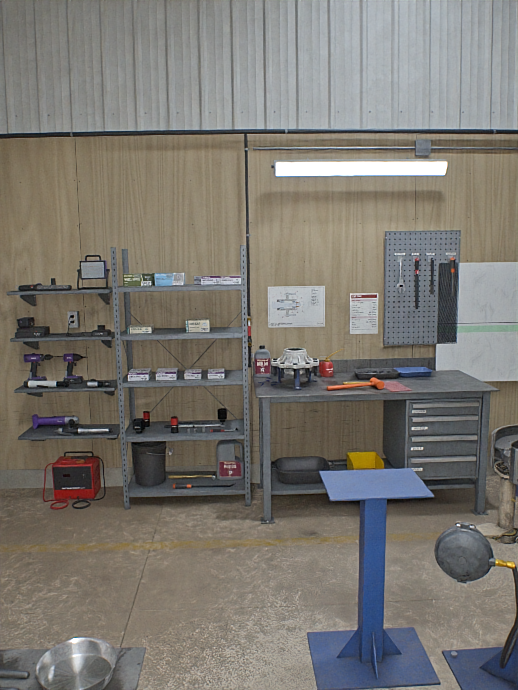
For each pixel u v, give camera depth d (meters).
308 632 2.534
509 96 4.010
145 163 3.971
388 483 2.246
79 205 3.996
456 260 4.107
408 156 4.028
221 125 3.971
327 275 4.130
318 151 4.002
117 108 3.928
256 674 2.289
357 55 3.934
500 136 4.030
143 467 3.974
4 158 3.930
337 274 4.131
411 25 3.917
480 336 4.195
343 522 3.647
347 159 3.896
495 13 3.924
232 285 3.701
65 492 4.045
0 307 4.078
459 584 2.906
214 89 3.934
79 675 1.050
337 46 3.921
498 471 2.002
